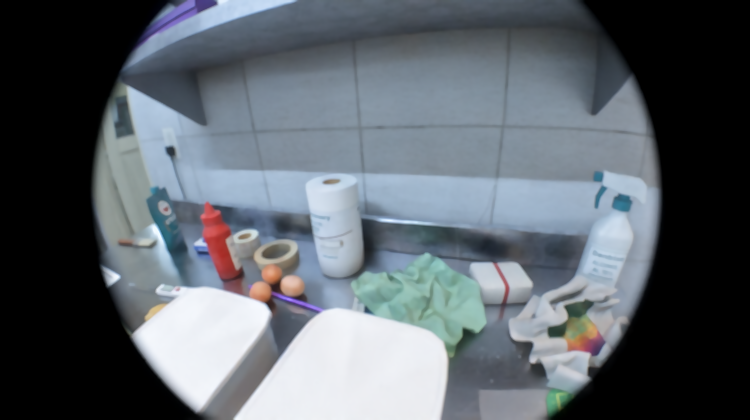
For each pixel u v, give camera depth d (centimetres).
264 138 70.2
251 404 22.6
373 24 42.2
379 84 55.9
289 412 22.2
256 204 80.9
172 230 70.3
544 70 45.5
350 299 50.5
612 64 35.9
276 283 55.9
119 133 444.9
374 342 30.0
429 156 59.0
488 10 35.0
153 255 67.4
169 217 70.2
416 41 50.3
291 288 49.3
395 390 24.2
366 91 57.3
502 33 45.2
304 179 71.6
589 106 45.3
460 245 59.4
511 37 45.1
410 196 64.3
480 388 31.9
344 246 53.7
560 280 50.4
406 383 24.9
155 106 78.6
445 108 53.9
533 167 53.2
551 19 36.6
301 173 71.1
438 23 42.8
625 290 56.4
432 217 64.8
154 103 78.2
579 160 49.7
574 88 45.0
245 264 63.1
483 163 56.0
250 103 67.2
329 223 51.2
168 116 78.3
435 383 24.6
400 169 62.2
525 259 55.9
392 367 26.8
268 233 76.5
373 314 46.4
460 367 35.4
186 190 89.5
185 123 77.0
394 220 62.1
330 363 27.5
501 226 56.1
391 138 59.9
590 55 41.6
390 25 43.3
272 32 41.3
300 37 47.1
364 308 47.9
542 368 33.2
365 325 32.6
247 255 65.7
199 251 69.4
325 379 25.7
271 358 37.1
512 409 28.3
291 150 69.1
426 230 60.4
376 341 30.2
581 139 48.1
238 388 28.7
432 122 55.9
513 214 58.4
